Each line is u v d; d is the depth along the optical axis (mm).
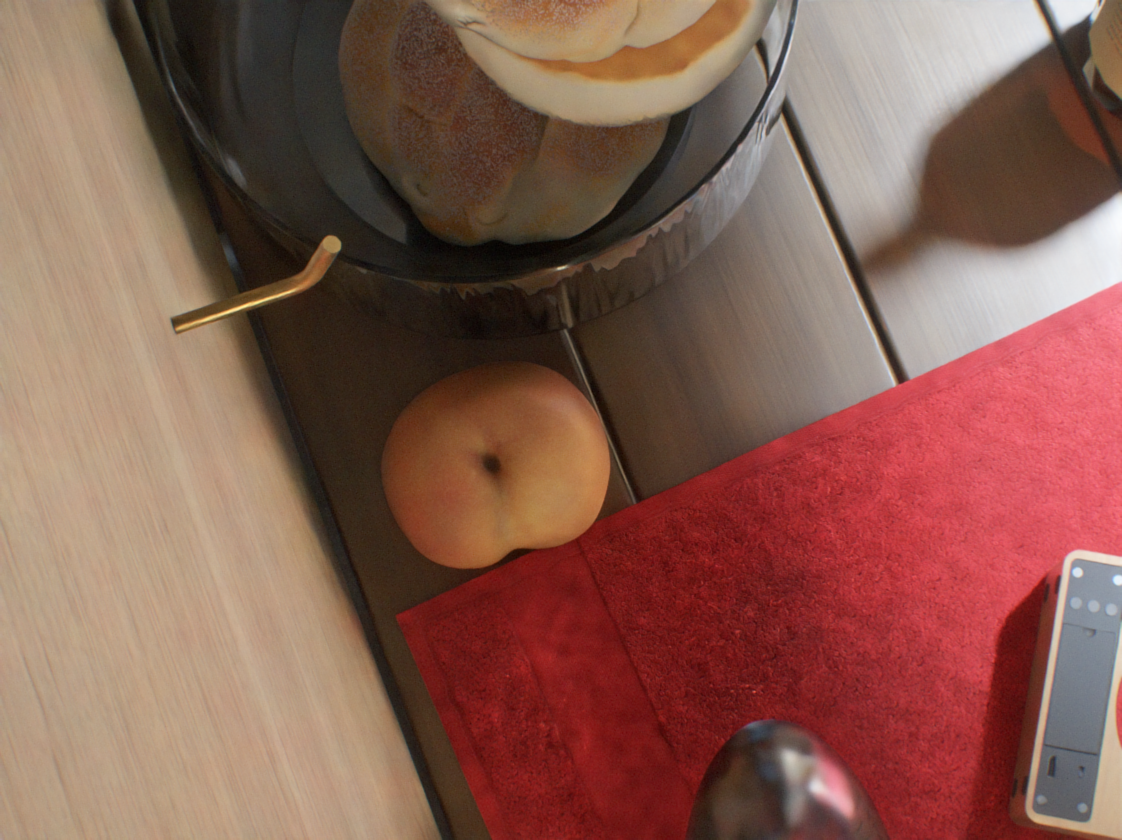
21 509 395
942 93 979
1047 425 944
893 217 969
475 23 839
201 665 516
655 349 963
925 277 964
